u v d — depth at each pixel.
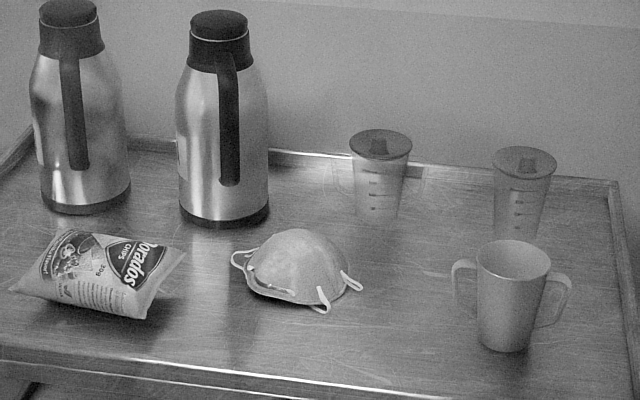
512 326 1.062
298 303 1.144
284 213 1.314
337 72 1.426
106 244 1.124
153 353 1.071
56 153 1.260
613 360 1.078
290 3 1.386
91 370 1.044
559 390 1.036
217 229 1.275
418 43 1.388
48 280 1.106
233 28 1.176
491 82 1.400
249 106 1.210
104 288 1.089
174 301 1.149
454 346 1.092
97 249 1.117
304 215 1.311
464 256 1.239
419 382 1.041
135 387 1.045
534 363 1.071
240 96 1.202
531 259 1.085
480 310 1.077
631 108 1.389
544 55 1.370
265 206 1.301
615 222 1.275
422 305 1.153
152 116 1.502
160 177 1.386
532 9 1.342
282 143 1.493
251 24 1.409
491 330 1.074
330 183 1.383
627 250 1.218
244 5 1.397
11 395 1.818
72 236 1.141
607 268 1.224
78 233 1.147
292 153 1.411
